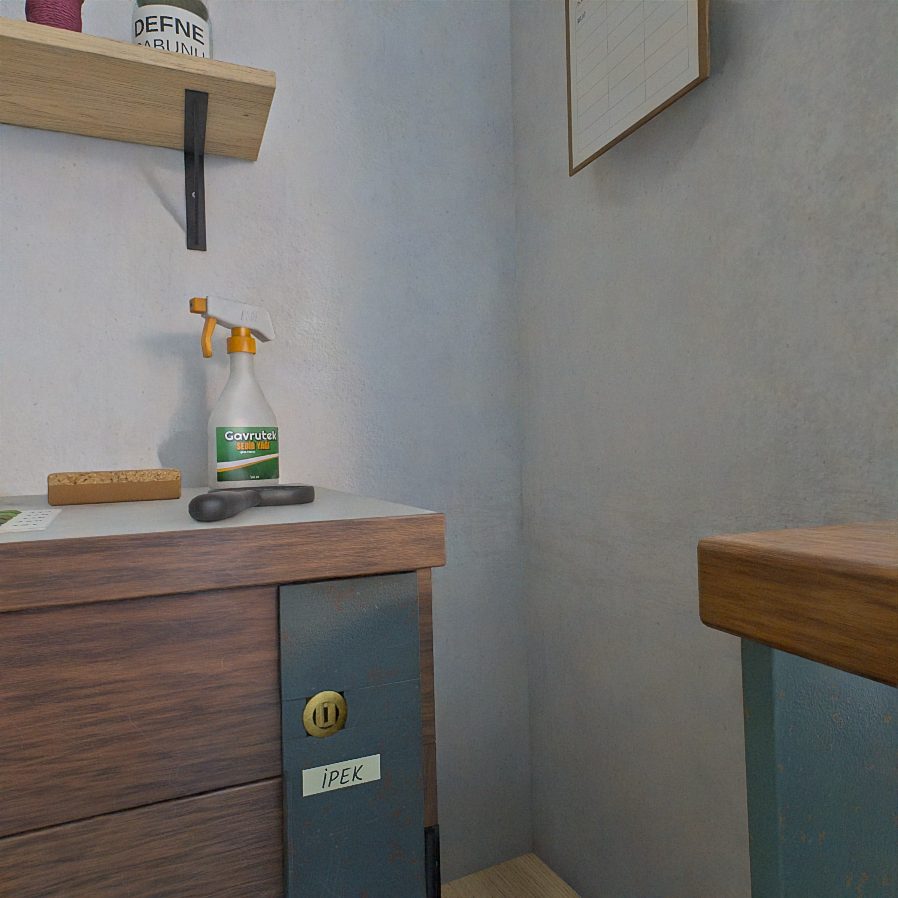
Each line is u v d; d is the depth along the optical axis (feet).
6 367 2.608
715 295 2.204
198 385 2.871
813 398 1.877
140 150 2.802
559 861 3.213
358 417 3.139
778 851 0.938
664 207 2.423
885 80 1.680
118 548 1.169
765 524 2.038
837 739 0.981
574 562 3.024
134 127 2.645
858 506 1.762
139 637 1.265
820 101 1.844
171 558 1.201
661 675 2.495
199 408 2.871
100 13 2.757
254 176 2.977
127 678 1.256
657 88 2.202
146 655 1.269
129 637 1.259
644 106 2.263
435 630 3.269
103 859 1.238
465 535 3.339
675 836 2.451
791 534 0.951
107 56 2.181
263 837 1.346
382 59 3.215
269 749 1.352
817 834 0.962
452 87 3.353
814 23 1.859
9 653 1.187
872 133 1.711
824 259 1.838
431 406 3.281
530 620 3.418
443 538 1.403
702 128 2.246
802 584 0.793
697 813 2.343
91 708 1.233
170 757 1.283
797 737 0.951
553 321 3.144
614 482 2.732
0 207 2.611
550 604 3.229
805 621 0.791
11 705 1.187
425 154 3.292
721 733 2.227
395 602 1.440
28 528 1.281
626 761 2.707
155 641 1.275
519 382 3.469
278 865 1.356
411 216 3.258
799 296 1.912
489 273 3.416
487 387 3.400
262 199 2.988
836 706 0.982
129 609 1.259
